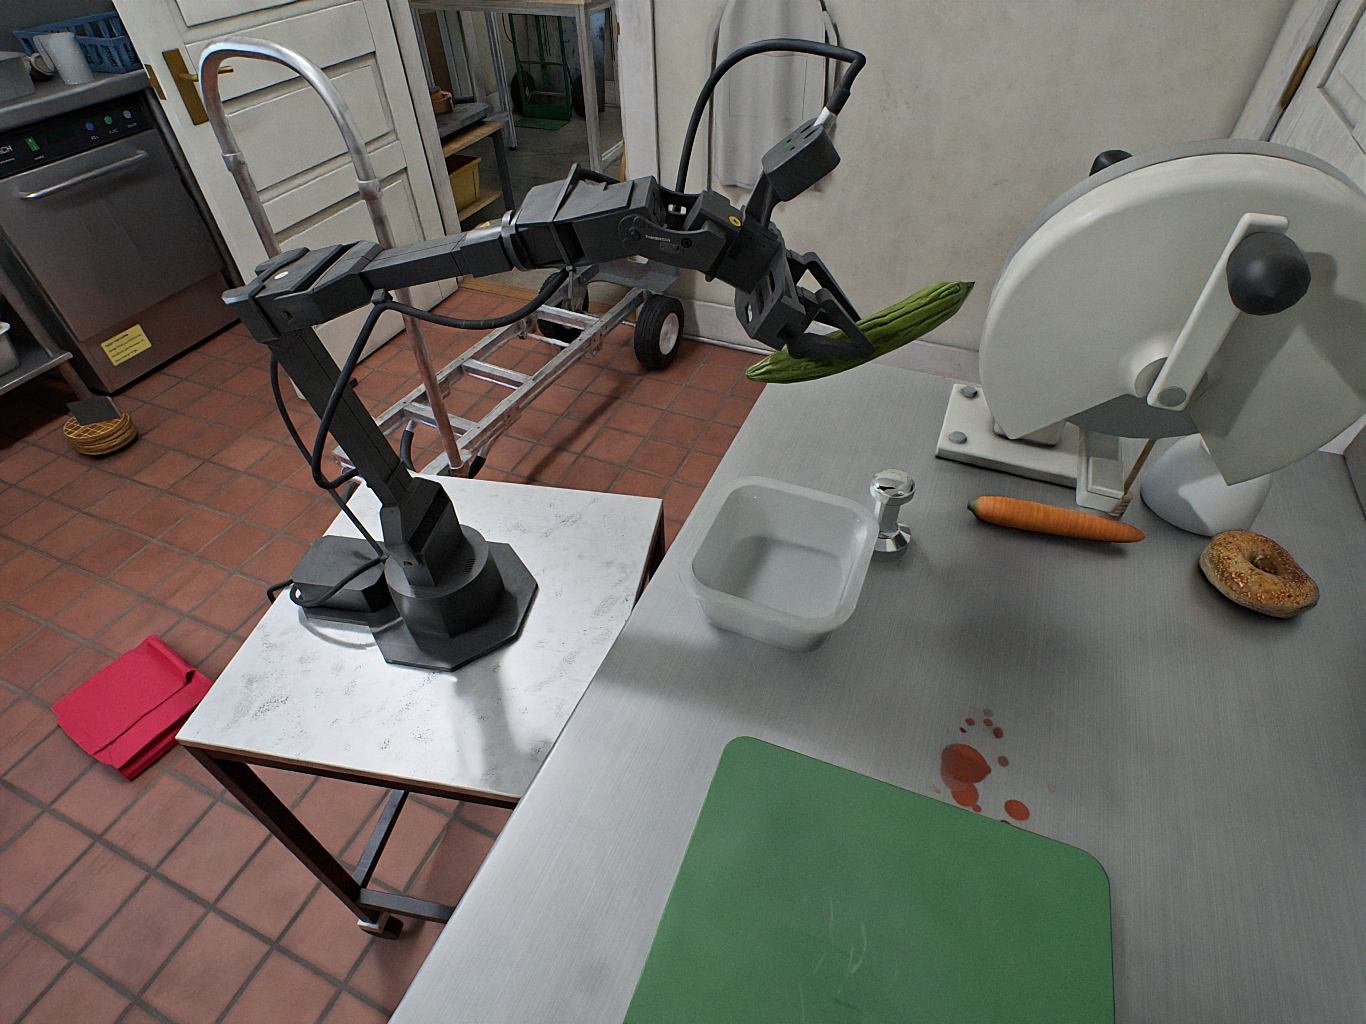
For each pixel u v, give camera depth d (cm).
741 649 64.9
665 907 48.6
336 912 133.0
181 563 198.6
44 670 174.0
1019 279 54.2
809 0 190.1
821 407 91.2
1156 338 51.6
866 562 72.1
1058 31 175.5
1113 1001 44.0
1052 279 53.0
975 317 229.1
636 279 262.0
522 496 106.1
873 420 89.0
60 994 124.8
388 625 88.4
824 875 49.7
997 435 83.3
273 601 96.3
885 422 88.6
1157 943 47.2
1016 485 79.7
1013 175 199.3
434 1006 45.9
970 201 207.9
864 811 52.9
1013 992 44.5
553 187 56.1
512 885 51.0
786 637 65.7
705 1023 43.8
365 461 73.7
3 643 180.3
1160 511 75.2
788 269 56.1
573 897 50.3
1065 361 55.9
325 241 242.5
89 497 219.8
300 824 99.3
